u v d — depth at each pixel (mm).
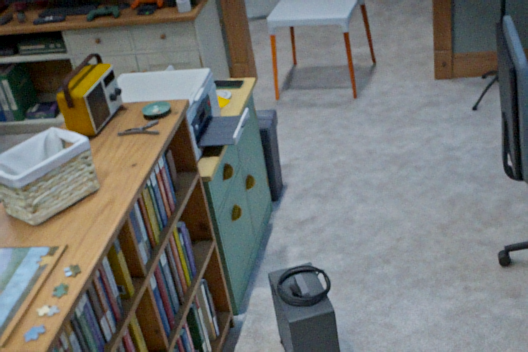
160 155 2357
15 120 4718
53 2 4578
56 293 1858
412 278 3284
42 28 4296
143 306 2381
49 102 4768
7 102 4649
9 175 2019
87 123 2422
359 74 4841
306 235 3610
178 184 2678
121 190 2193
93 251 1980
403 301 3180
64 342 1872
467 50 4553
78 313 1939
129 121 2518
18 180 2009
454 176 3838
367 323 3105
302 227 3663
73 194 2147
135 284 2290
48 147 2199
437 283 3240
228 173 3034
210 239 2920
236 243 3204
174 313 2615
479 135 4107
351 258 3438
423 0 5647
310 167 4067
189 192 2663
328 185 3914
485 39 4500
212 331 2979
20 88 4685
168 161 2589
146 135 2429
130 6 4343
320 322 2721
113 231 2046
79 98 2373
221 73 4606
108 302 2119
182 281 2671
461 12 4425
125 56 4353
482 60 4559
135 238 2242
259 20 5733
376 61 4955
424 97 4506
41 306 1833
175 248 2603
